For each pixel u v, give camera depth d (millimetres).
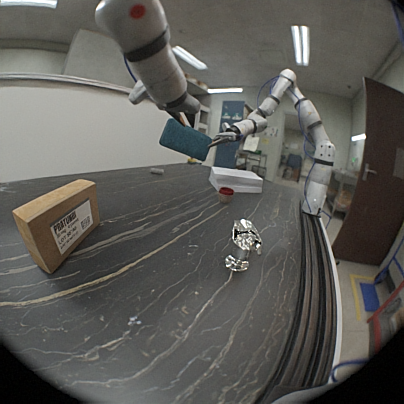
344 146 2566
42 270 142
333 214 2053
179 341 112
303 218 485
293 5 765
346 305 360
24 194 346
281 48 1772
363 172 802
